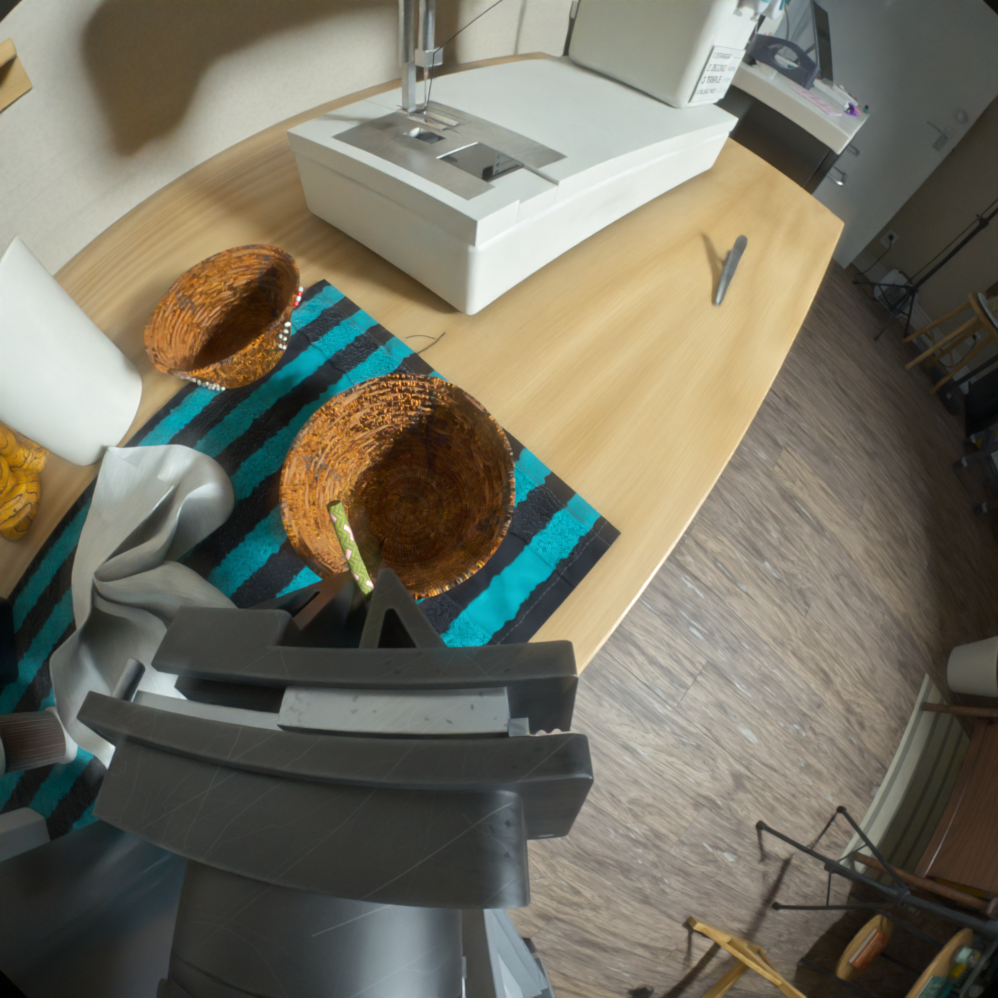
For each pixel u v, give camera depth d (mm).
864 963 473
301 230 246
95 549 143
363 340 216
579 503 201
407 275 239
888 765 906
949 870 442
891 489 1246
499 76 229
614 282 257
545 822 73
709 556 1063
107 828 93
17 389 107
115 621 151
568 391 224
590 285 253
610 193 229
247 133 289
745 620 1019
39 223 173
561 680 65
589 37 224
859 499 1202
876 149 1075
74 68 99
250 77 236
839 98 428
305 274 232
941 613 1114
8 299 84
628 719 911
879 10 497
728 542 1083
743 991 611
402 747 55
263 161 275
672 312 256
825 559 1108
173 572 145
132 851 89
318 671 66
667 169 261
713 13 152
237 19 171
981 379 1378
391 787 52
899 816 835
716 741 909
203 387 196
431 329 227
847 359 1430
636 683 940
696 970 658
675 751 893
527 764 52
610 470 213
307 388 203
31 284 95
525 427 215
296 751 53
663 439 223
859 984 549
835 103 426
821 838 819
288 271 182
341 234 247
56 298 114
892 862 769
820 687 978
